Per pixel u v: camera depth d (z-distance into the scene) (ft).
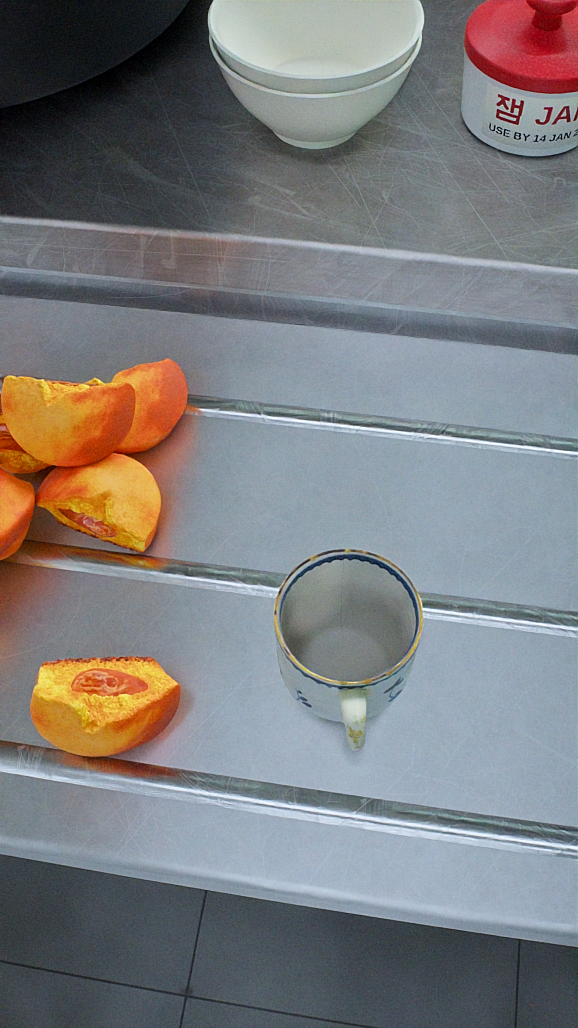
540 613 1.503
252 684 1.461
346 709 1.213
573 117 1.737
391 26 1.790
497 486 1.639
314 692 1.273
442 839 1.334
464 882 1.304
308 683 1.257
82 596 1.545
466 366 1.778
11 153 1.863
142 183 1.805
